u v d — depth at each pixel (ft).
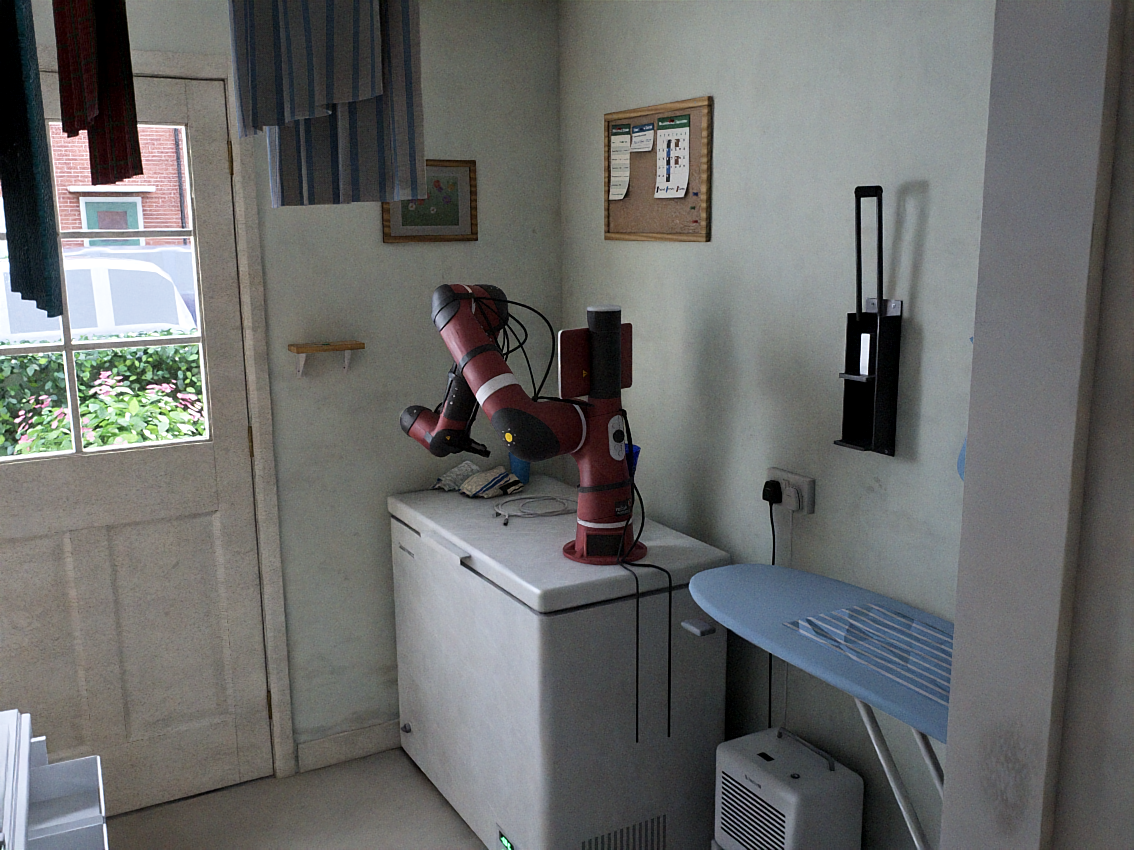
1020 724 2.827
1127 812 2.607
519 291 11.070
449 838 9.582
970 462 2.899
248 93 3.699
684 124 9.050
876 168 7.271
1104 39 2.415
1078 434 2.591
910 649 6.395
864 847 8.106
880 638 6.566
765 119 8.205
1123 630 2.569
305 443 10.236
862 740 7.999
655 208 9.566
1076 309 2.549
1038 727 2.774
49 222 2.438
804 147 7.863
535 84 10.762
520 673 8.246
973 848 3.026
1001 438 2.794
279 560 10.254
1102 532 2.596
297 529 10.343
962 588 2.970
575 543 8.631
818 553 8.206
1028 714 2.800
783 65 7.966
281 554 10.308
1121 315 2.493
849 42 7.364
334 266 10.081
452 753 9.748
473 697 9.152
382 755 11.084
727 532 9.202
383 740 11.133
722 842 8.236
